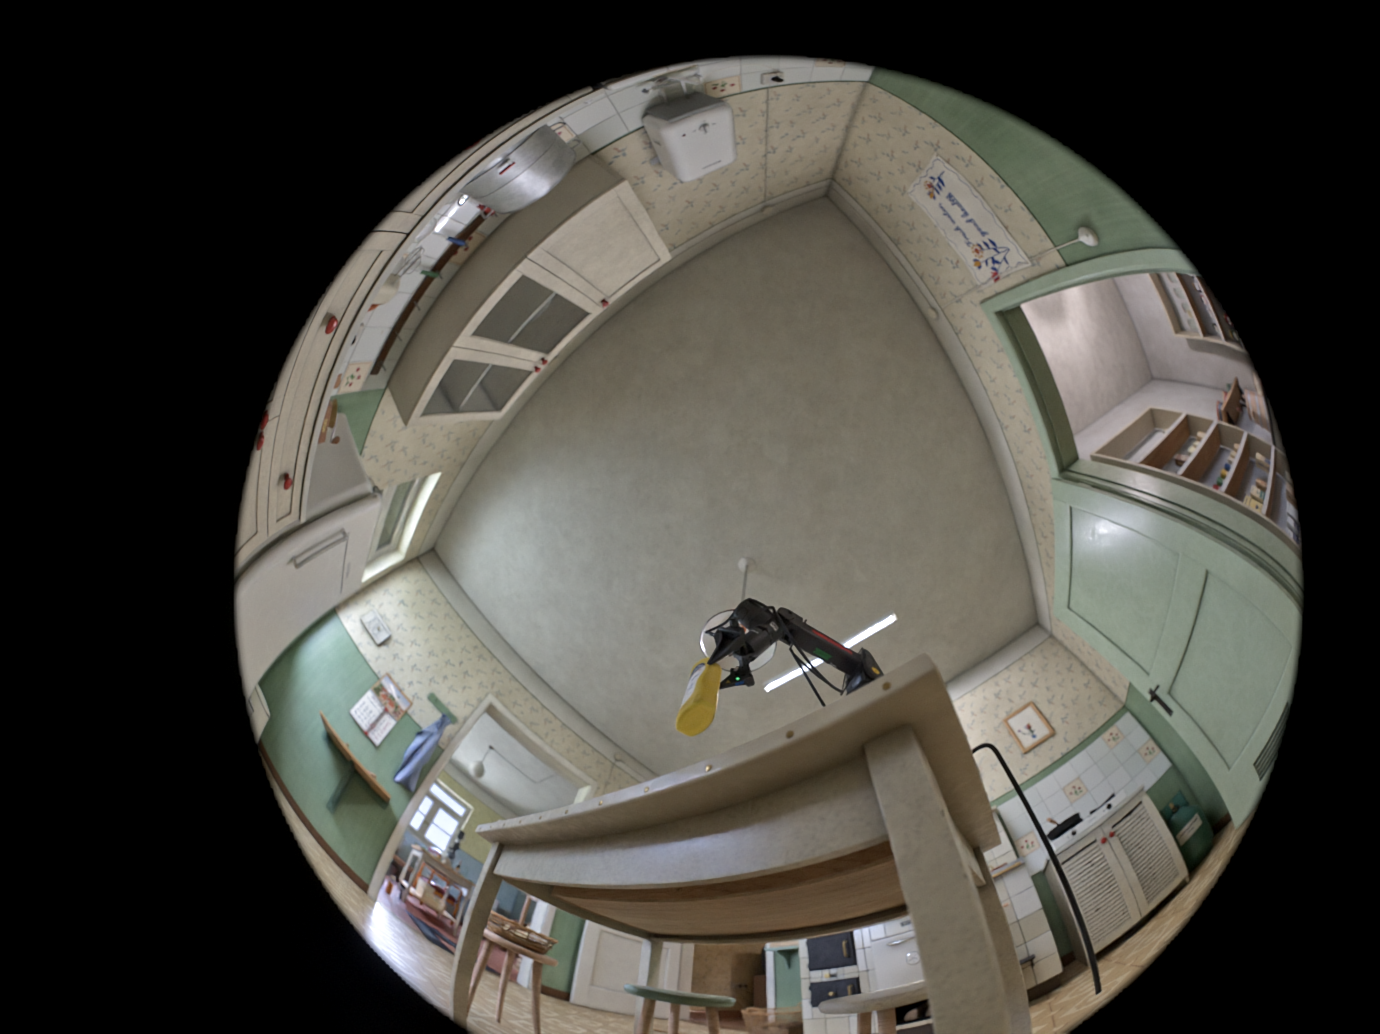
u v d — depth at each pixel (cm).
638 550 231.3
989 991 7.1
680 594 246.8
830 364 180.6
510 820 50.3
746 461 207.4
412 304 40.6
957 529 227.8
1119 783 117.0
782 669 278.1
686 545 230.8
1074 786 142.5
